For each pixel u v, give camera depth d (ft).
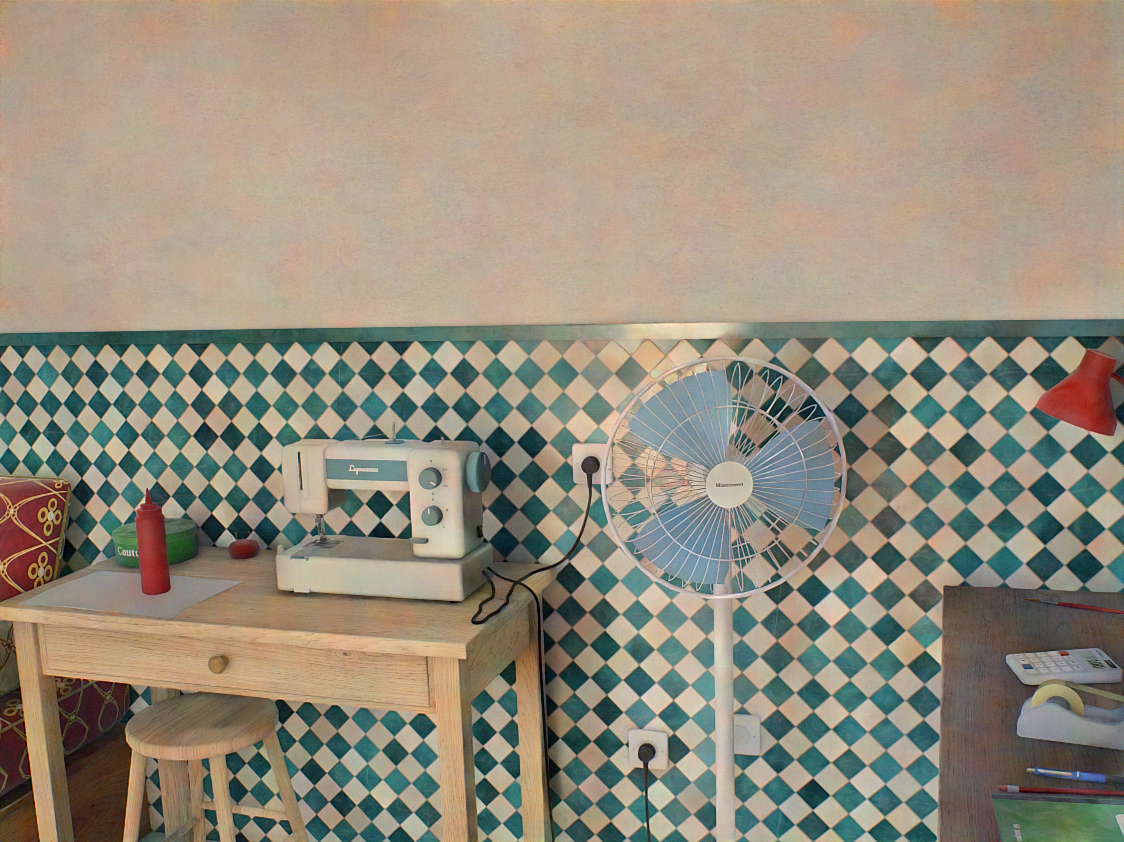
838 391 7.484
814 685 7.807
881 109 7.159
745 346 7.616
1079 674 5.677
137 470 9.142
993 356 7.177
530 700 8.109
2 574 8.874
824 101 7.251
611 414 7.947
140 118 8.683
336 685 7.057
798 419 7.584
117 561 8.542
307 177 8.351
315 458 7.594
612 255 7.786
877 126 7.181
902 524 7.486
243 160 8.481
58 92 8.863
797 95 7.293
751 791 8.045
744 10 7.310
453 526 7.331
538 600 8.064
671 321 7.735
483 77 7.866
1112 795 4.546
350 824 9.042
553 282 7.932
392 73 8.051
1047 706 5.056
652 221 7.675
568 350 7.970
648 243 7.704
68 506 9.180
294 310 8.534
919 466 7.403
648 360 7.818
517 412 8.143
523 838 8.616
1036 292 7.051
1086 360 6.547
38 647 7.694
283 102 8.322
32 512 8.987
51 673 7.706
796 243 7.427
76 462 9.306
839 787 7.858
